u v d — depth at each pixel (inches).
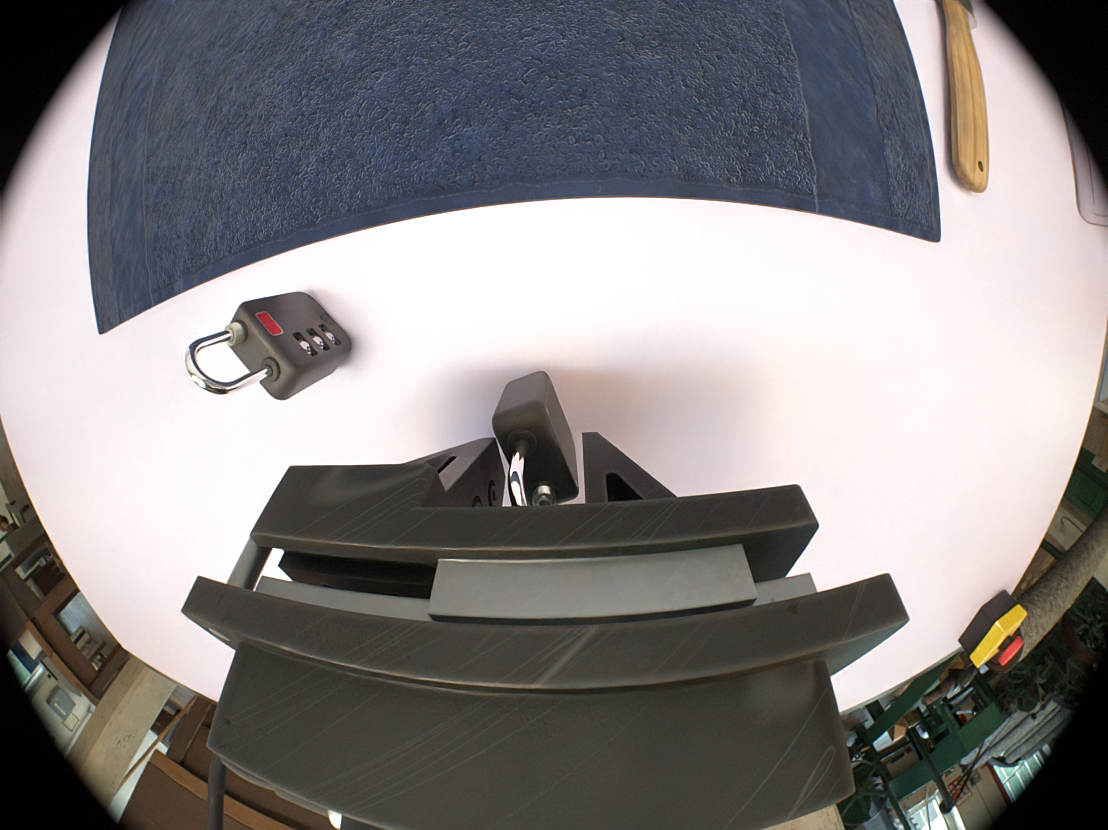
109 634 76.38
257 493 6.12
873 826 53.58
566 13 3.22
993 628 7.94
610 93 3.72
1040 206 3.32
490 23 3.27
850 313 4.87
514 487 3.13
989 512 6.76
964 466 6.04
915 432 5.66
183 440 5.71
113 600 9.25
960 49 2.04
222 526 6.51
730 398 5.42
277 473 5.93
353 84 3.52
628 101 3.76
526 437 3.84
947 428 5.64
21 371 4.74
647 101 3.75
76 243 3.73
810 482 6.00
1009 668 16.49
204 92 3.10
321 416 5.51
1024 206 3.48
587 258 4.71
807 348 5.11
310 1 2.74
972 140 2.85
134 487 6.28
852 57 3.06
